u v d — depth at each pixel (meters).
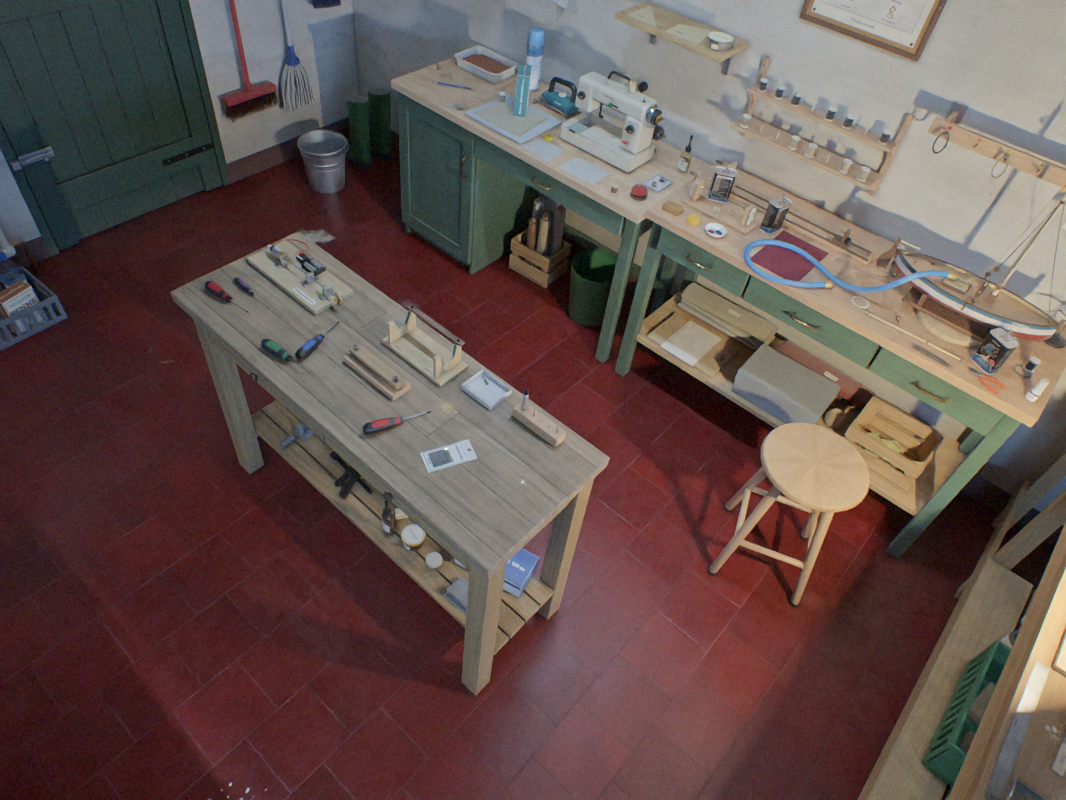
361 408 1.796
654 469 2.758
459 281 3.394
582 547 2.505
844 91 2.358
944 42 2.108
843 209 2.560
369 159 3.932
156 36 3.115
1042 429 2.488
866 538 2.633
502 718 2.105
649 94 2.843
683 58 2.672
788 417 2.649
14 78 2.807
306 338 1.941
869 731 2.172
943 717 1.953
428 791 1.962
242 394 2.336
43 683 2.059
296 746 2.007
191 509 2.470
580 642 2.278
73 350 2.901
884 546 2.617
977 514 2.750
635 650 2.276
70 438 2.620
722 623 2.363
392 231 3.605
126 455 2.592
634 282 3.404
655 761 2.063
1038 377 2.094
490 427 1.792
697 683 2.223
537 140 2.821
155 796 1.898
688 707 2.173
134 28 3.033
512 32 3.135
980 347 2.084
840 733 2.161
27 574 2.267
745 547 2.563
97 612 2.207
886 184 2.419
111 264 3.261
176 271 3.268
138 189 3.423
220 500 2.504
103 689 2.062
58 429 2.641
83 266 3.236
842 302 2.247
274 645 2.188
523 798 1.971
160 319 3.058
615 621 2.335
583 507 1.907
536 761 2.036
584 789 1.999
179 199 3.612
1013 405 2.008
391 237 3.572
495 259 3.516
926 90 2.201
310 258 2.164
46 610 2.198
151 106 3.260
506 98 3.000
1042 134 2.064
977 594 2.233
